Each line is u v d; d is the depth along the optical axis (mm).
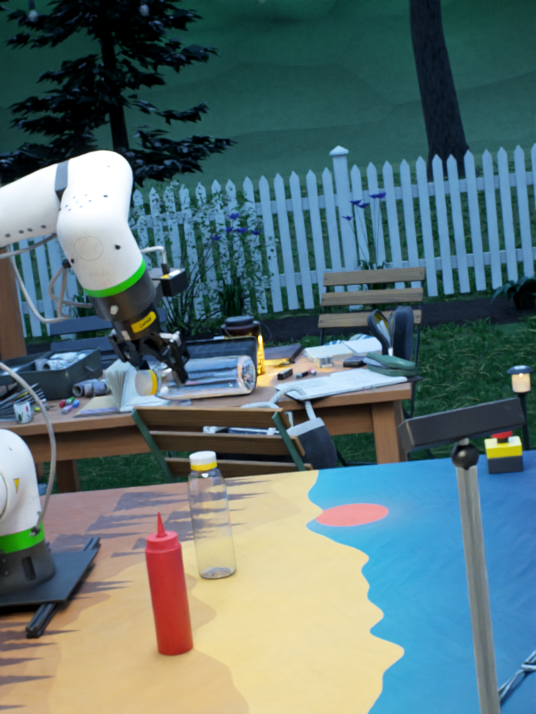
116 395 3723
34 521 2325
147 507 2813
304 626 2062
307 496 2752
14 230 2218
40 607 2226
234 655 1984
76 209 2071
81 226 2058
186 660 1987
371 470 2888
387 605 2107
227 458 3528
